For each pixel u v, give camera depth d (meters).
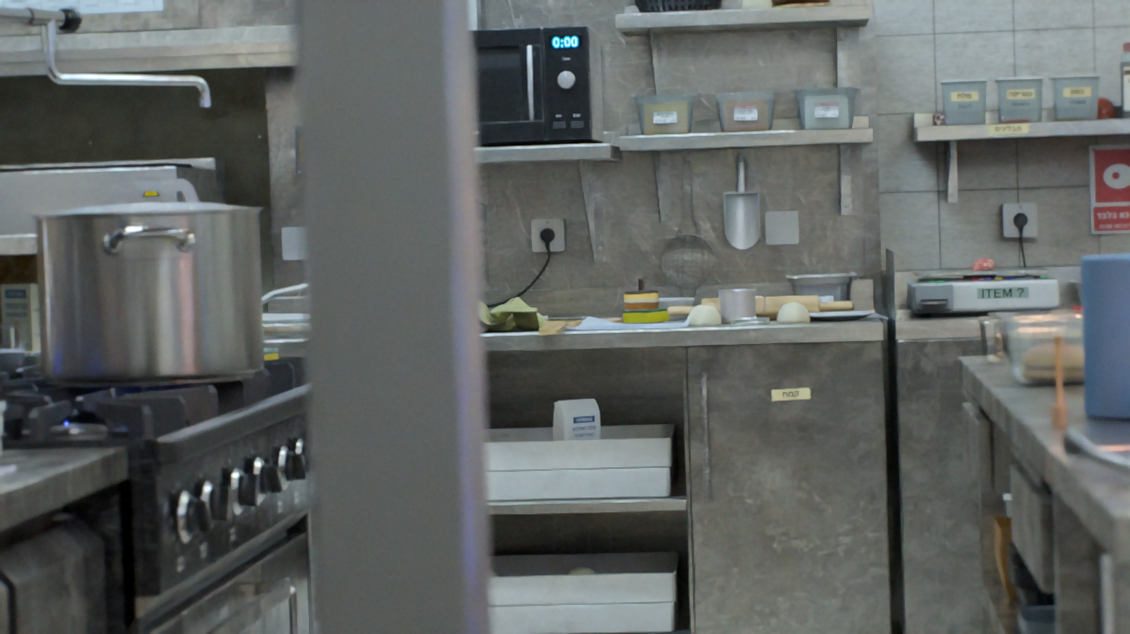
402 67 1.640
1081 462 2.740
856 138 6.545
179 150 6.999
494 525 6.950
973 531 6.167
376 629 1.656
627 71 6.893
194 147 6.995
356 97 1.644
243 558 4.350
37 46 6.600
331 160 1.647
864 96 6.840
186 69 6.570
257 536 4.158
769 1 6.600
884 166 6.845
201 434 3.638
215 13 6.584
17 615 3.135
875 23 6.832
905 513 6.179
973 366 4.446
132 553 3.531
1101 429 3.179
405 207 1.644
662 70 6.877
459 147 1.648
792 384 6.190
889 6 6.827
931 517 6.174
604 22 6.893
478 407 1.704
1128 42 6.608
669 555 6.698
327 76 1.645
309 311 1.652
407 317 1.647
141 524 3.528
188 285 3.973
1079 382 3.986
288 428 4.421
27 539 3.298
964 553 6.171
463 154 1.667
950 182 6.823
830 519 6.195
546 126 6.501
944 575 6.177
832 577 6.200
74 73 6.592
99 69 6.585
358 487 1.654
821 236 6.866
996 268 6.801
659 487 6.291
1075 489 2.666
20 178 6.363
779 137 6.562
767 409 6.197
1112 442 3.009
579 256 6.924
